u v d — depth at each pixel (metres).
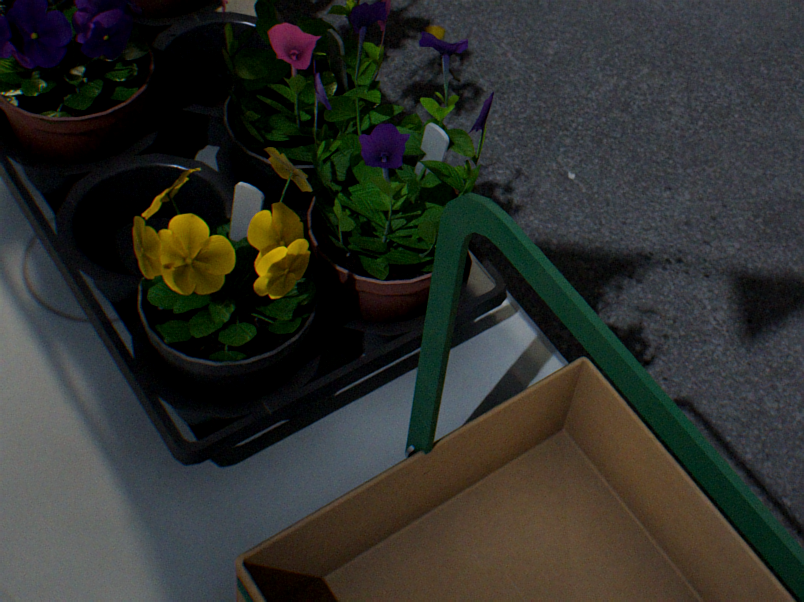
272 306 0.668
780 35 2.200
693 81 2.068
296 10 1.992
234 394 0.679
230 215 0.762
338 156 0.725
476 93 1.944
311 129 0.731
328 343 0.767
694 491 0.663
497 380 0.773
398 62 1.956
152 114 0.806
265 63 0.759
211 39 0.883
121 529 0.662
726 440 1.597
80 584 0.638
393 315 0.737
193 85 0.886
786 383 1.679
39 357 0.721
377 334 0.743
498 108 1.931
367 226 0.716
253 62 0.727
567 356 1.637
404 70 1.947
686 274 1.775
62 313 0.744
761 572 0.640
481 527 0.699
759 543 0.436
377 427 0.734
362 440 0.726
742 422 1.621
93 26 0.707
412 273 0.723
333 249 0.725
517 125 1.913
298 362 0.736
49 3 0.813
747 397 1.650
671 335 1.695
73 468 0.679
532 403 0.696
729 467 0.441
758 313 1.753
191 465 0.694
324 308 0.729
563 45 2.064
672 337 1.693
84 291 0.705
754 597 0.653
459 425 0.746
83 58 0.771
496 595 0.673
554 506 0.717
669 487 0.681
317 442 0.719
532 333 0.803
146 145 0.787
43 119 0.736
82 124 0.744
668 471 0.676
